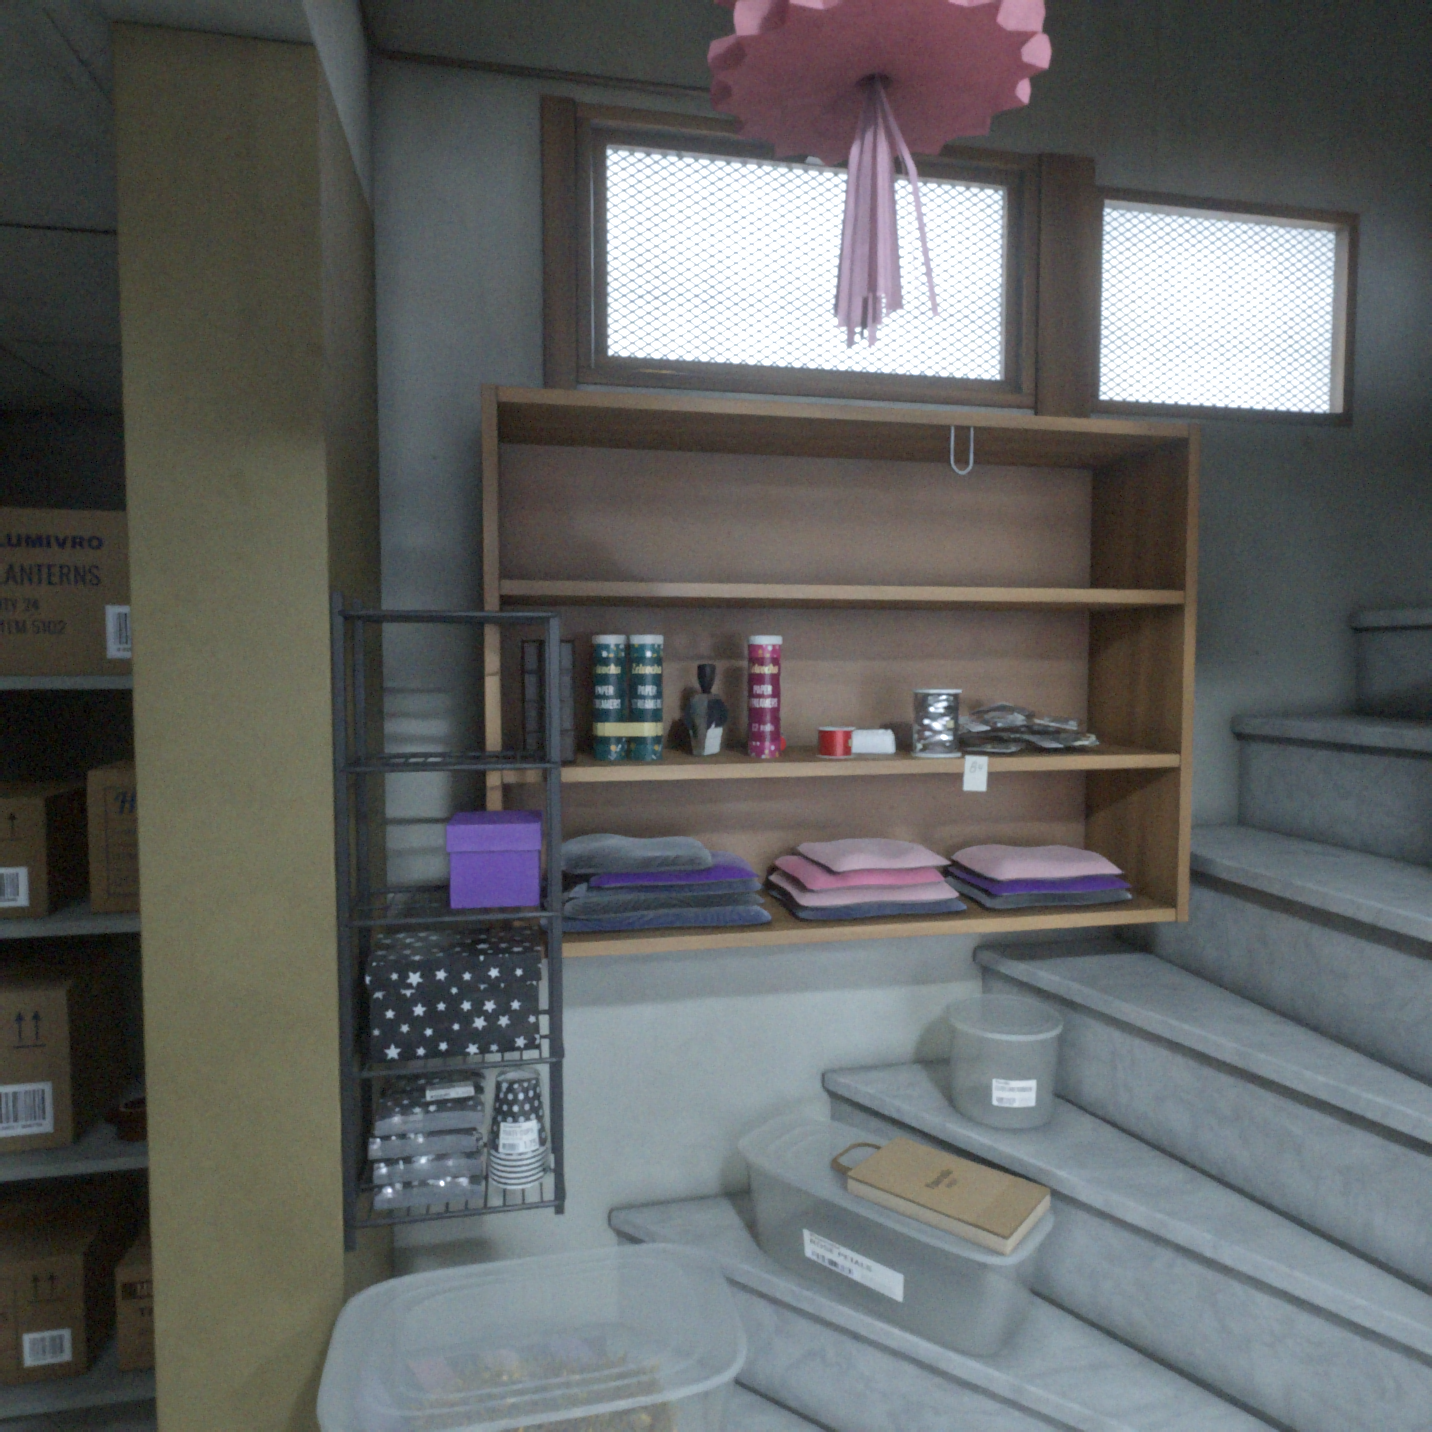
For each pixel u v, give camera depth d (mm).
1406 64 1812
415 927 1537
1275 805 1736
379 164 1466
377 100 1461
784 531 1616
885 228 590
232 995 1073
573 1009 1594
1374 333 1830
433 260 1489
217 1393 1093
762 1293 1467
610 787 1581
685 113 1553
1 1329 2302
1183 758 1501
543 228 1509
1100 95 1693
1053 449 1560
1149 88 1711
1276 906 1408
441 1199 1159
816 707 1644
